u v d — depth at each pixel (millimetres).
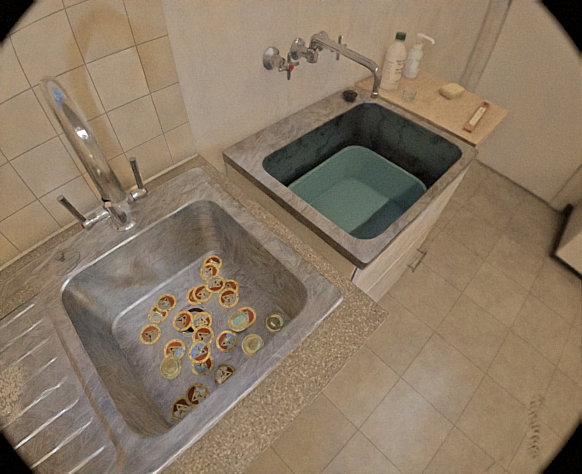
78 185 604
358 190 1139
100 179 346
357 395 1256
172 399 609
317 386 461
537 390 1243
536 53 1530
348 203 1098
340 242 664
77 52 456
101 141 586
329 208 1082
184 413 591
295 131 909
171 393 616
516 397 1231
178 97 651
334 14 825
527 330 1423
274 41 746
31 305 526
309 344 501
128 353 663
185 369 647
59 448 390
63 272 561
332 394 1258
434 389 1267
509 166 2057
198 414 431
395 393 1260
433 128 942
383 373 1311
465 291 1559
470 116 1001
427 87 1114
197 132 757
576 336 1392
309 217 706
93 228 633
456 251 1713
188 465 391
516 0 1424
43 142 503
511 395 1238
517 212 1913
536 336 1403
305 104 991
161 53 563
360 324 523
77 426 413
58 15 396
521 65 1638
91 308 628
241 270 799
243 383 459
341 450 1129
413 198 1026
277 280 660
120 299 694
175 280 778
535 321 1452
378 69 672
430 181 1038
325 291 557
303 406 444
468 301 1524
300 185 995
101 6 436
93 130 560
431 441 1142
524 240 1772
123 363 615
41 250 599
